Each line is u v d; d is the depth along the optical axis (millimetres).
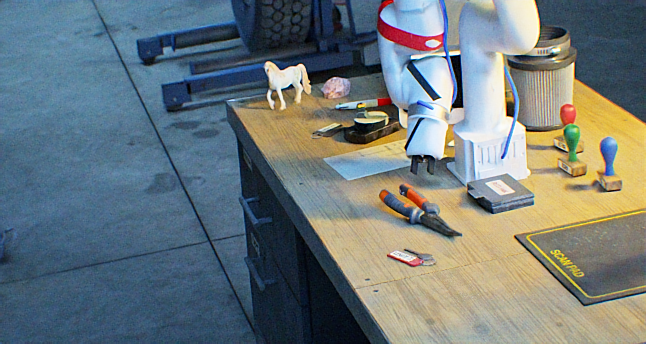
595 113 3195
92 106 7433
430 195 2862
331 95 3480
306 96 3520
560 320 2326
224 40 7979
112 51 8353
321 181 2992
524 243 2599
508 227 2681
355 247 2670
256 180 3363
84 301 5290
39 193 6358
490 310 2383
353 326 3079
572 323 2313
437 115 2764
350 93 3505
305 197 2921
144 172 6463
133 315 5140
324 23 7566
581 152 2987
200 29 7948
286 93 3558
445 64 2790
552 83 3097
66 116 7325
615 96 6735
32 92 7769
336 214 2823
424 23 2729
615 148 2781
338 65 7366
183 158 6577
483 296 2432
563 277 2458
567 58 3091
